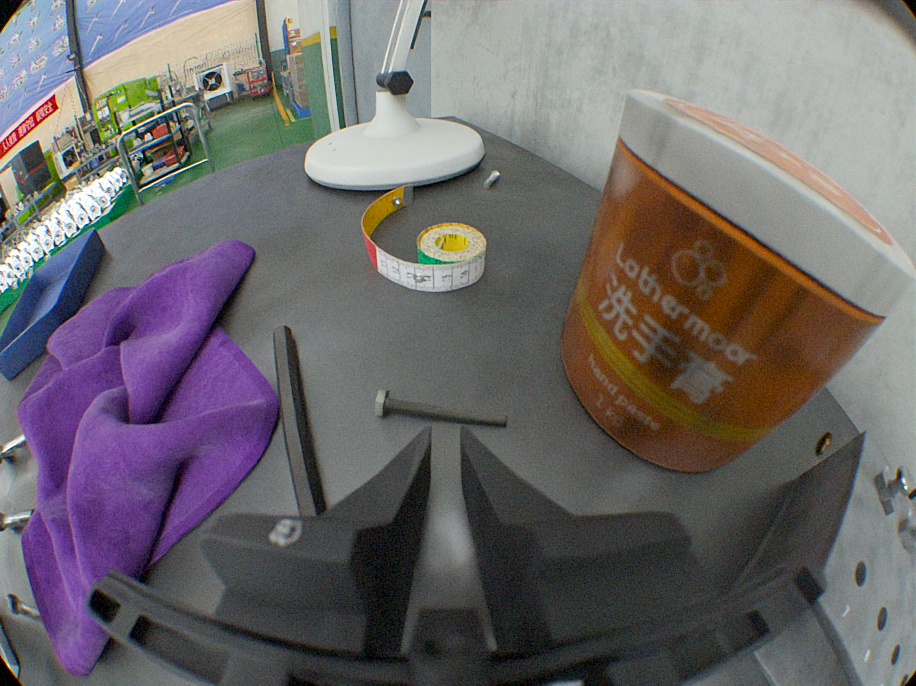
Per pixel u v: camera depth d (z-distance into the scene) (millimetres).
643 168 81
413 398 147
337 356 159
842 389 150
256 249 219
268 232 233
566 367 154
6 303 1373
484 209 255
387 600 60
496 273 203
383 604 57
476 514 90
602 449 133
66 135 4172
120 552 70
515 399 148
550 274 205
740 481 119
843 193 66
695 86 177
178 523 97
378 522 63
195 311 153
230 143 3310
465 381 153
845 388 147
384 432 136
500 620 67
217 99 6048
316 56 1276
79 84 3366
